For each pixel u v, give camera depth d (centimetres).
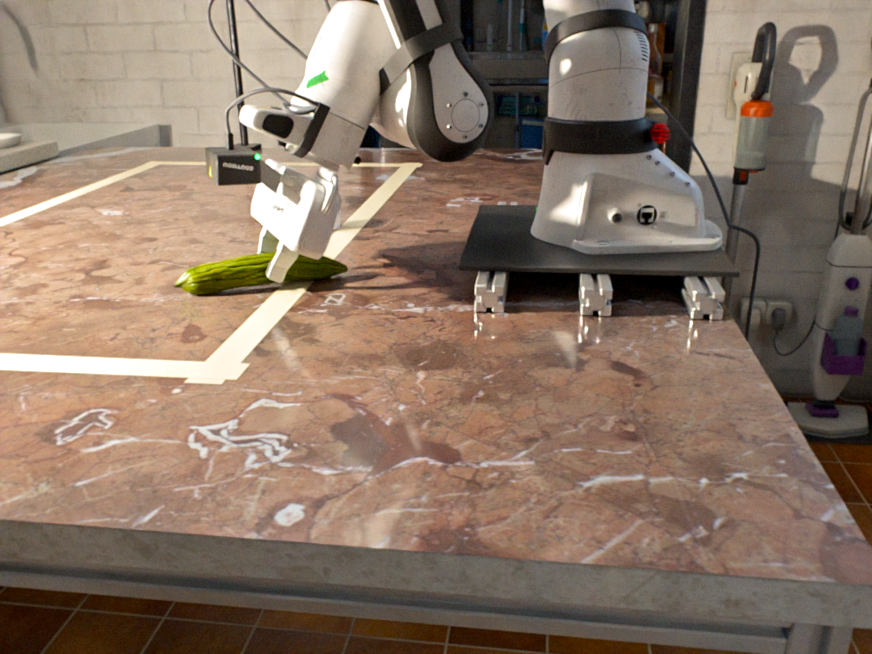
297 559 46.2
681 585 43.0
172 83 243.0
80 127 244.4
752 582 42.3
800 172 226.2
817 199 228.2
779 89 218.8
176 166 165.6
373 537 45.9
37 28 242.8
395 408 61.1
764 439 55.6
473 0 476.4
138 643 156.7
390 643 155.5
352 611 48.4
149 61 241.5
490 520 47.3
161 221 120.0
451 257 99.2
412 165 161.4
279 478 52.0
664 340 72.8
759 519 46.9
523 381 65.2
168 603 167.3
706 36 216.6
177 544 47.1
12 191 143.8
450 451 54.9
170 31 237.2
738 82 210.3
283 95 239.5
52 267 98.3
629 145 85.8
